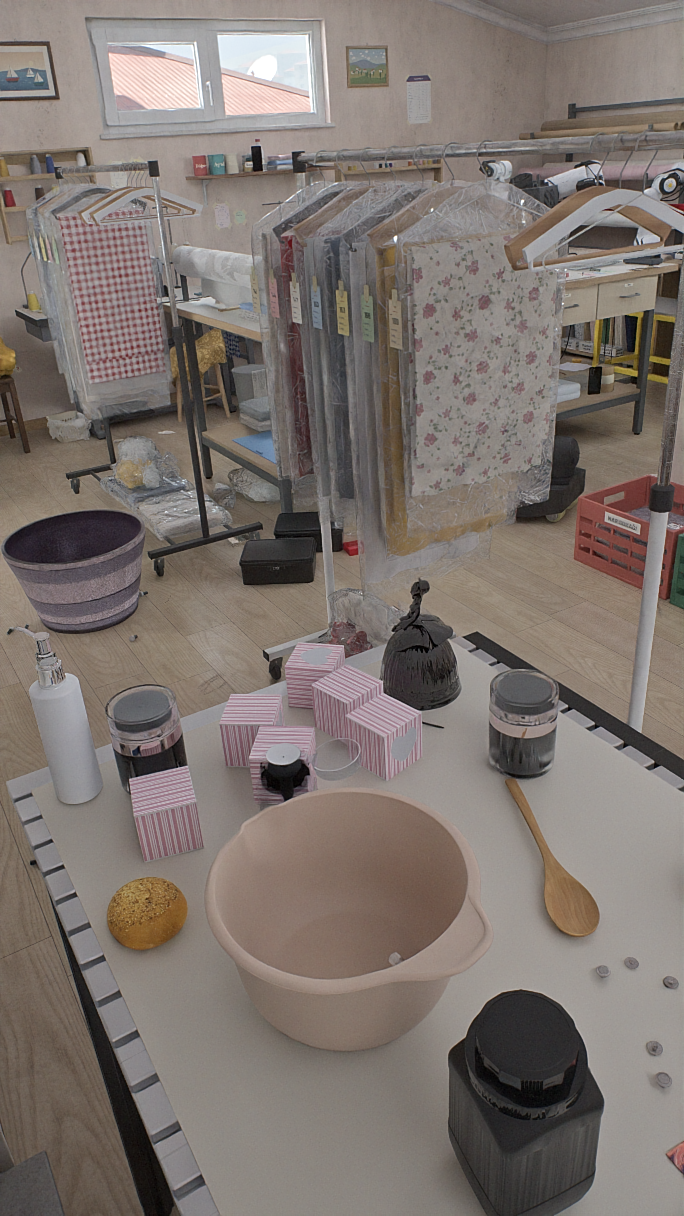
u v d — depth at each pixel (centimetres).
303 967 74.5
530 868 85.7
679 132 129.6
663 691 267.0
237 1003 74.0
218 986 75.6
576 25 627.0
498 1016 54.9
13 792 101.2
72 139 524.5
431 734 106.0
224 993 75.0
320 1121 64.6
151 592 348.9
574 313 427.7
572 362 656.6
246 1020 72.5
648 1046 68.1
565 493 379.1
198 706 274.5
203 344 558.4
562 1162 54.6
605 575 339.0
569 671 280.0
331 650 113.0
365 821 78.0
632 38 601.5
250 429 454.2
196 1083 67.8
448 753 102.5
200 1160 62.6
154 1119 65.7
